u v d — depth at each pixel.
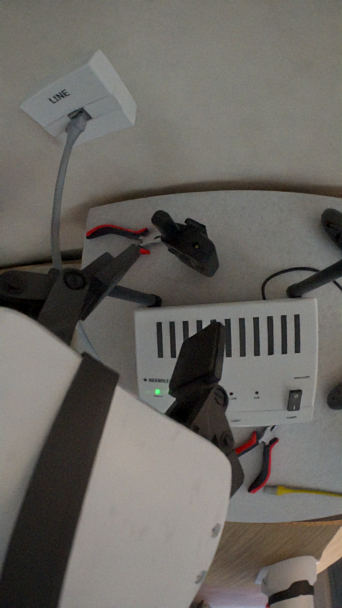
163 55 0.078
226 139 0.172
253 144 0.170
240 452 0.206
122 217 0.285
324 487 0.164
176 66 0.089
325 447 0.177
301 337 0.172
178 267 0.255
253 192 0.226
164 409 0.215
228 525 0.265
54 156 0.201
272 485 0.195
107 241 0.291
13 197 0.286
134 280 0.274
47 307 0.060
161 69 0.093
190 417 0.074
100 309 0.290
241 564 0.229
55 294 0.064
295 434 0.195
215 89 0.108
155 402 0.218
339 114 0.085
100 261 0.094
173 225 0.152
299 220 0.206
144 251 0.259
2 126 0.128
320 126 0.111
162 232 0.155
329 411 0.182
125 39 0.062
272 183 0.235
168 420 0.056
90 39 0.058
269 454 0.194
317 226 0.198
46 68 0.076
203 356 0.101
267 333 0.184
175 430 0.055
